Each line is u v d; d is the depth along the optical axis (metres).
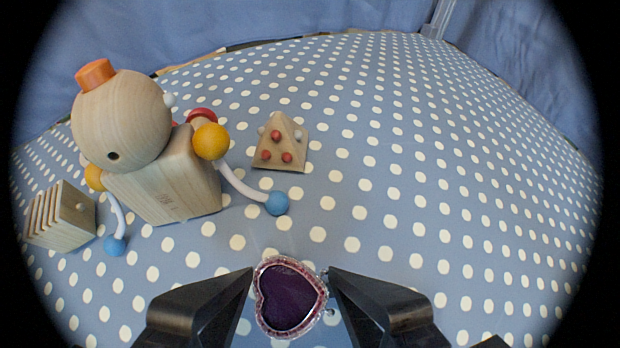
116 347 0.085
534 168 0.204
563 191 0.181
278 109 0.233
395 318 0.054
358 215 0.163
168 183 0.112
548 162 0.215
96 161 0.069
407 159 0.199
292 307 0.109
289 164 0.172
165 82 0.274
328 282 0.130
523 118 0.281
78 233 0.109
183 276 0.127
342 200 0.170
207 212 0.149
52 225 0.088
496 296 0.116
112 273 0.117
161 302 0.052
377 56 0.338
